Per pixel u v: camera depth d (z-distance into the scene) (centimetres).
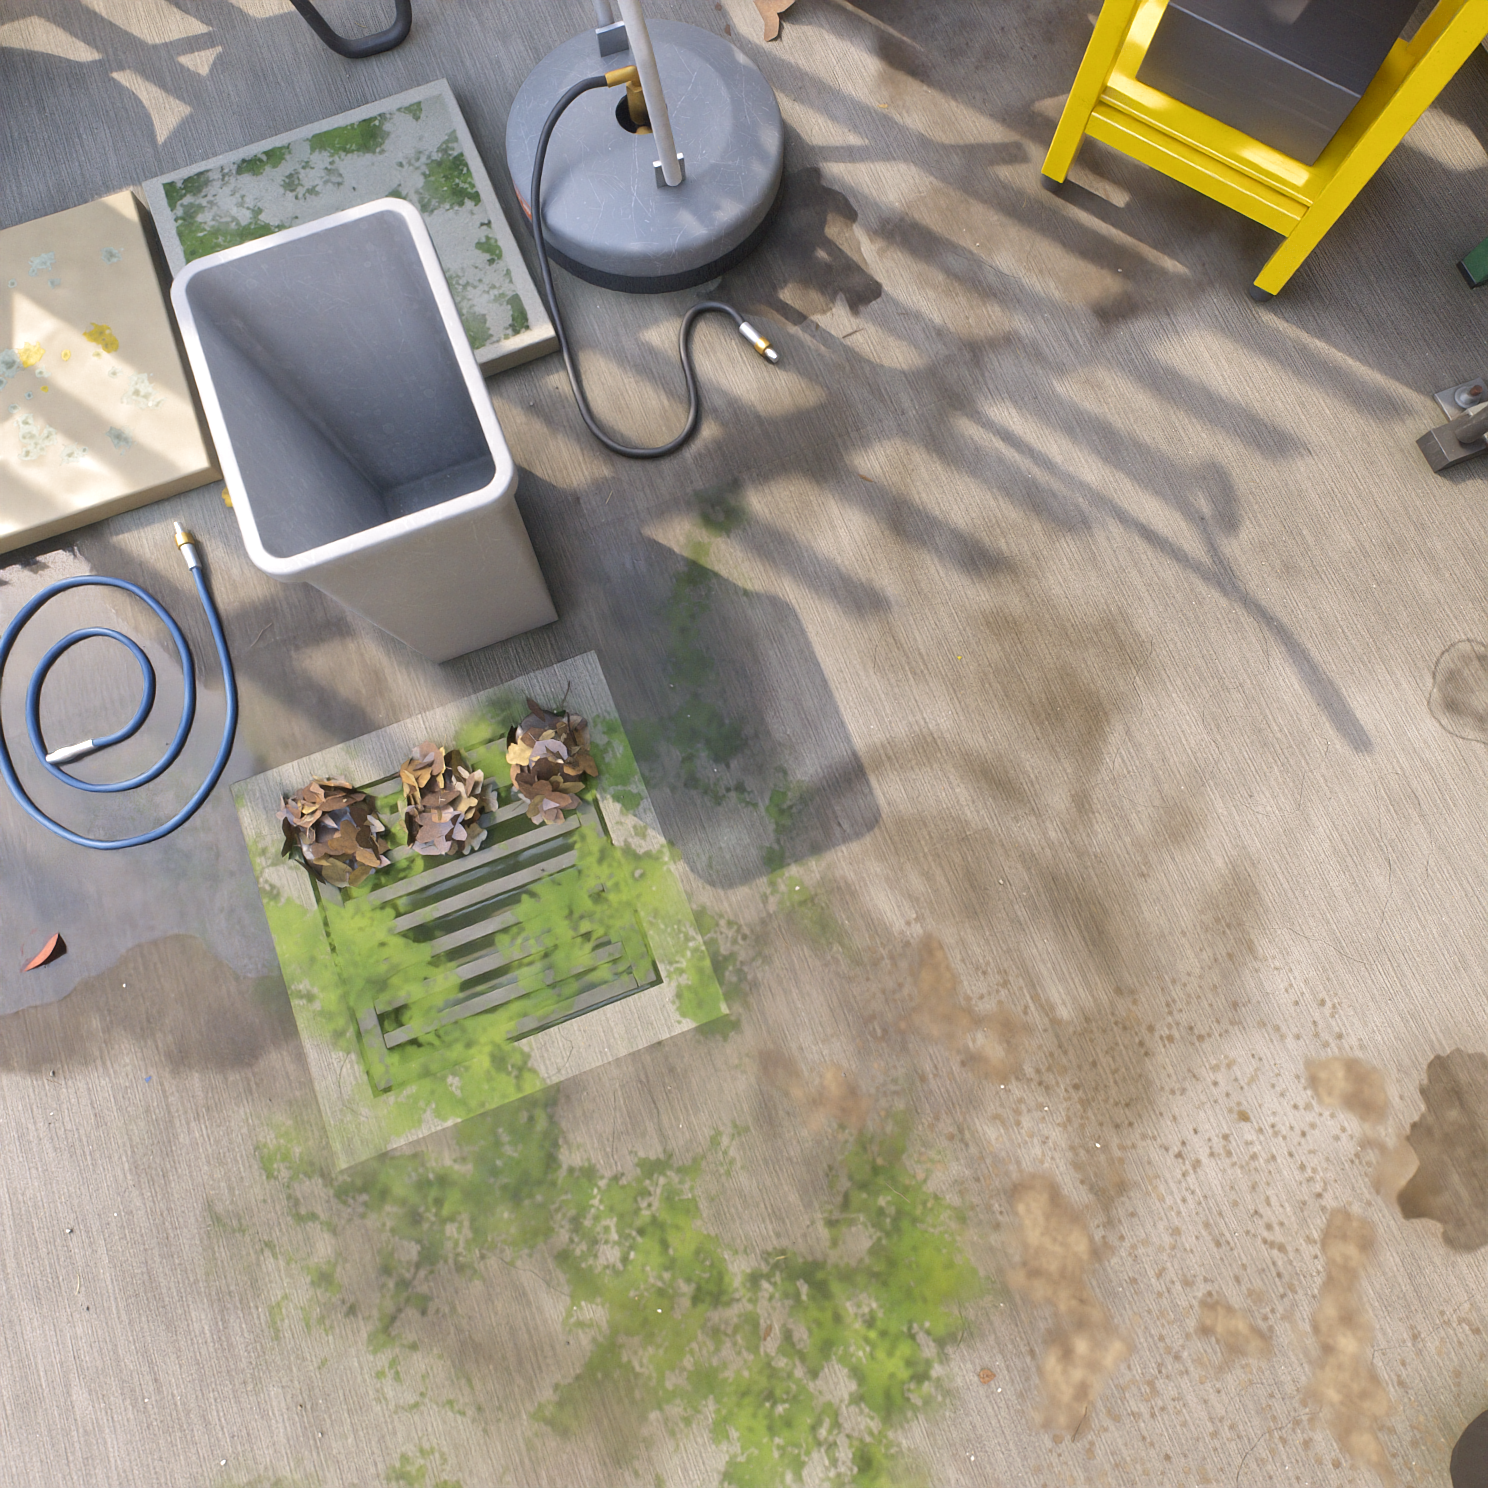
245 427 87.4
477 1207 107.1
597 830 116.1
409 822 114.5
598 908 113.9
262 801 116.9
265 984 112.2
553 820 116.2
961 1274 105.6
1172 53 114.7
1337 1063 110.0
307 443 102.8
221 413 83.5
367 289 94.9
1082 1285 105.3
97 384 124.7
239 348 93.8
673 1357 104.0
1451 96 137.3
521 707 119.2
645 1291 105.3
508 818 116.5
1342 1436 102.2
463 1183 107.7
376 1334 104.5
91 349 125.7
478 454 124.6
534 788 113.8
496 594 105.1
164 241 129.1
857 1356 103.9
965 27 139.8
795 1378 103.5
